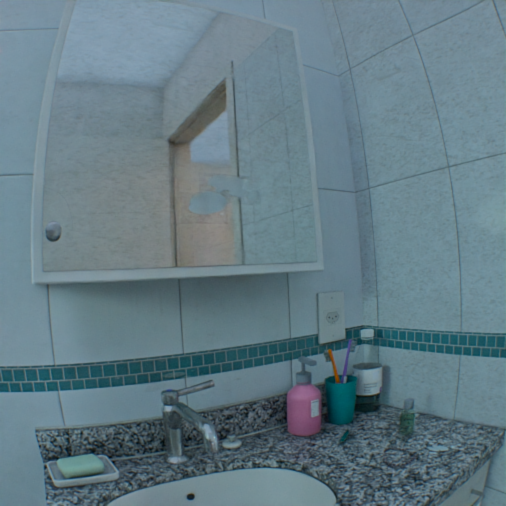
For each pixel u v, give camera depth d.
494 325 0.612
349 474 0.538
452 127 0.683
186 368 0.731
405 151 0.812
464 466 0.457
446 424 0.652
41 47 0.620
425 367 0.771
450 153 0.698
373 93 0.881
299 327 0.862
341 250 0.936
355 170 0.967
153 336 0.708
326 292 0.896
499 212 0.600
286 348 0.841
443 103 0.693
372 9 0.823
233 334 0.785
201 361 0.747
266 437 0.741
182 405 0.583
